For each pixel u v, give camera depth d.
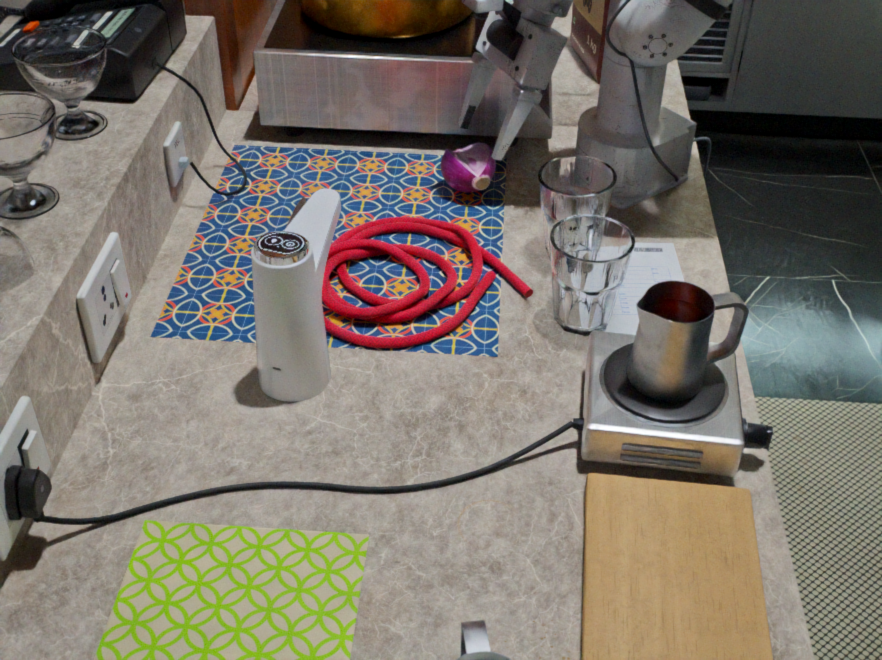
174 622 0.871
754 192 3.229
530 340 1.159
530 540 0.946
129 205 1.162
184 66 1.340
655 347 0.967
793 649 0.864
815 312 2.780
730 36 3.256
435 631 0.871
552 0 1.232
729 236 3.044
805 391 2.543
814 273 2.913
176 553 0.925
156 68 1.309
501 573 0.917
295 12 1.489
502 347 1.149
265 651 0.852
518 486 0.995
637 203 1.374
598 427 0.982
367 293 1.198
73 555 0.924
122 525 0.950
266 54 1.396
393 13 1.392
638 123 1.336
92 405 1.068
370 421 1.058
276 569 0.914
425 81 1.405
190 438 1.035
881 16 3.166
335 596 0.894
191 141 1.383
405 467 1.011
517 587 0.906
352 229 1.296
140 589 0.896
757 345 2.672
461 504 0.976
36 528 0.946
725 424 0.986
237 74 1.543
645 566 0.906
